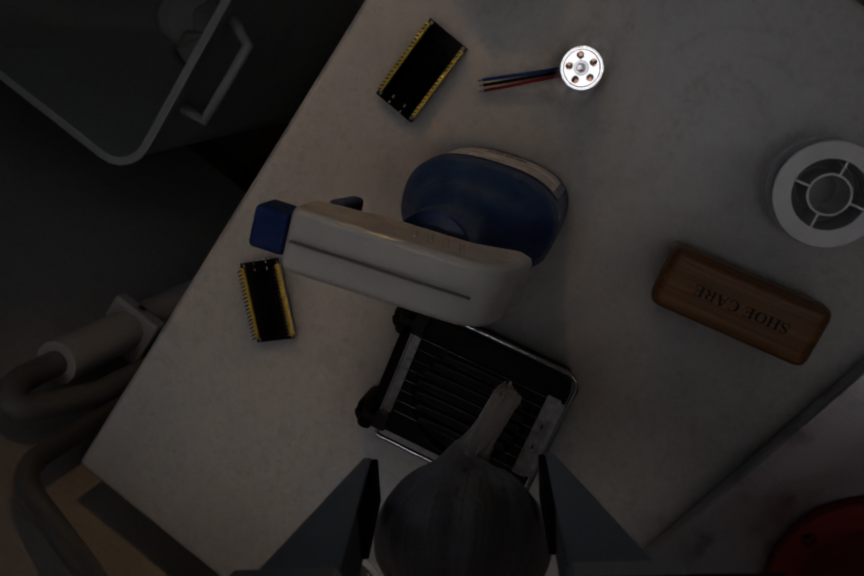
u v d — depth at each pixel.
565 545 0.194
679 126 0.456
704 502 0.495
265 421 0.562
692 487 0.502
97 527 0.631
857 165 0.413
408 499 0.231
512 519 0.230
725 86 0.446
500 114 0.478
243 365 0.556
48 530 0.544
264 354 0.551
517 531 0.230
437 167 0.399
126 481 0.602
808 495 0.472
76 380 0.748
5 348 0.726
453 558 0.221
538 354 0.499
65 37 1.129
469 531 0.222
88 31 1.196
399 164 0.499
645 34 0.450
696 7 0.441
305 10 1.086
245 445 0.571
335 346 0.537
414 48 0.476
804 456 0.468
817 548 0.468
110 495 0.664
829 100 0.436
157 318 0.803
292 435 0.560
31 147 1.042
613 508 0.518
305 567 0.191
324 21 1.180
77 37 1.154
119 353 0.764
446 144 0.489
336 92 0.498
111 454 0.599
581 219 0.481
